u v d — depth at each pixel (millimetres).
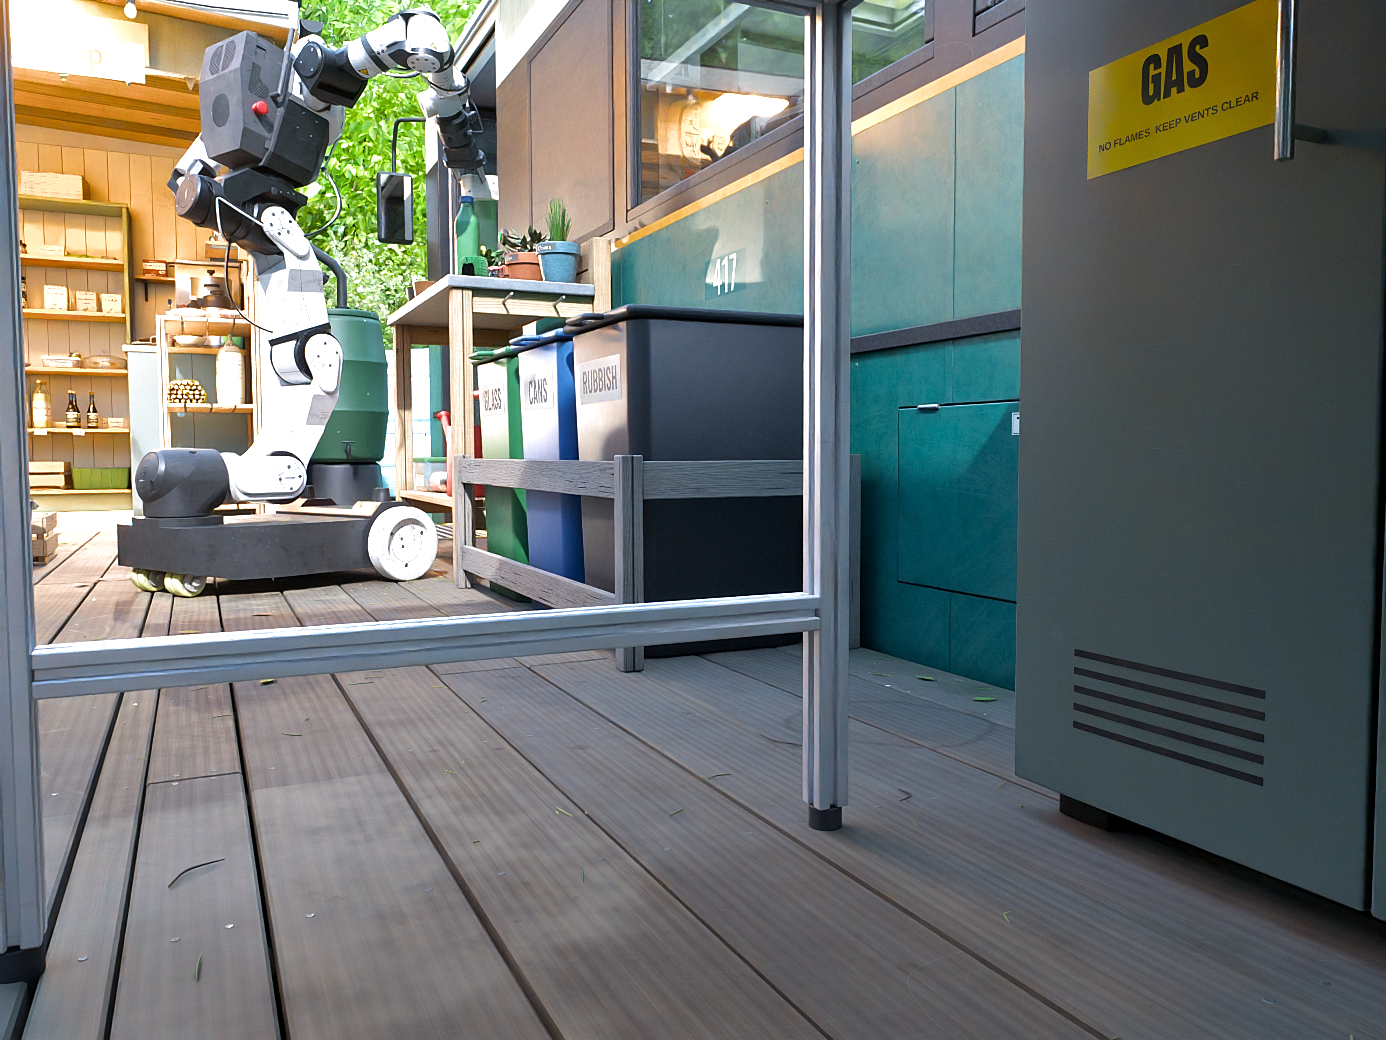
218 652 714
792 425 1797
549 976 679
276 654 737
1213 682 784
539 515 2168
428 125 5084
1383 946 717
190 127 6242
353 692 1487
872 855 881
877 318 1800
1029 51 938
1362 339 678
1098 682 886
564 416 2006
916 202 1695
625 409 1701
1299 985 665
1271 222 733
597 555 1864
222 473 2571
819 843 908
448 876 840
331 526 2652
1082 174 886
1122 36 844
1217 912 771
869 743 1220
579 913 771
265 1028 618
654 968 689
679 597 1729
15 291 658
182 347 5365
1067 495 911
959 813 983
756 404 1763
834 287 918
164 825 957
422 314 3173
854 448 1874
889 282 1766
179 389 4837
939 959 700
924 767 1127
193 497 2513
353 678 1580
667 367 1685
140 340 6399
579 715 1354
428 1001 649
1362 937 730
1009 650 1529
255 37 2580
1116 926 748
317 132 2704
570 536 2027
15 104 5916
